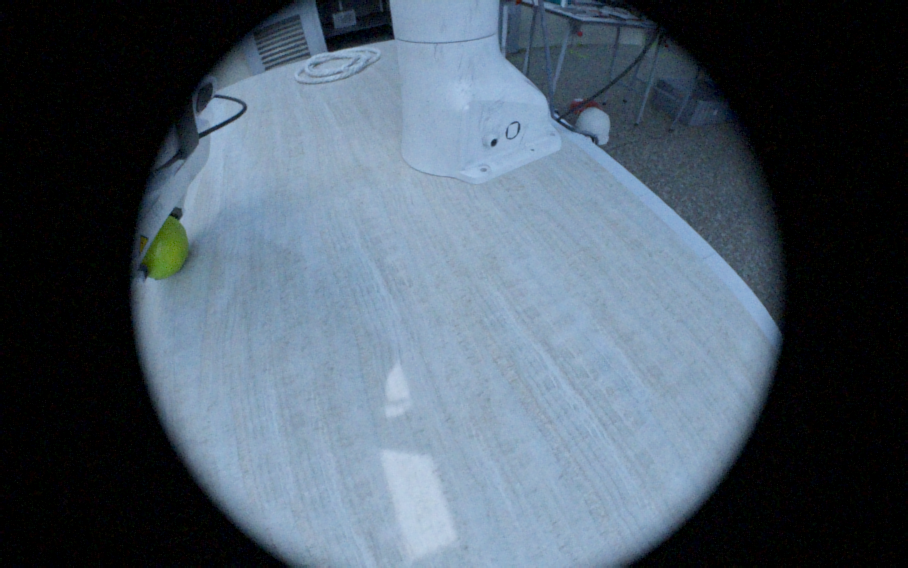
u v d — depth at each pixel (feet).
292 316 0.812
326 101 1.650
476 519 0.536
